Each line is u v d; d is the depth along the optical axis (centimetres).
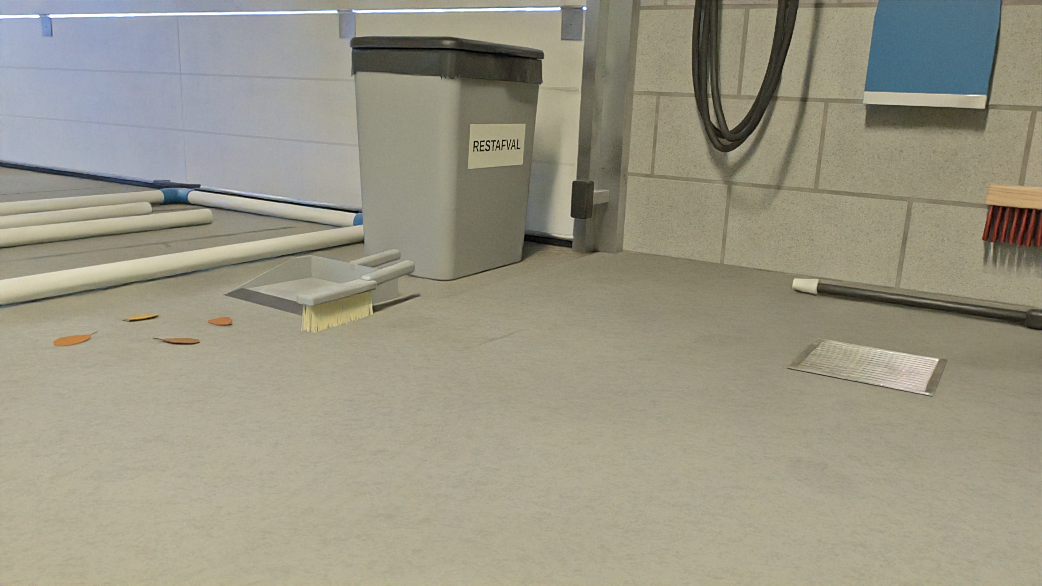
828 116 188.5
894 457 96.5
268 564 69.3
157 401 103.4
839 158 188.9
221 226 231.5
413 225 176.1
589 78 206.0
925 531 79.7
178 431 94.9
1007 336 152.0
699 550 74.5
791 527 79.3
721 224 205.6
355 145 252.1
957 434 104.3
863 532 79.0
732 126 199.9
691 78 202.8
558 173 219.0
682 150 207.2
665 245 214.1
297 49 257.0
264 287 162.4
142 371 113.8
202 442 92.3
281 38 259.6
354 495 81.8
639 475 88.9
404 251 179.0
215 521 75.8
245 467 86.7
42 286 145.7
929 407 113.4
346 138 253.6
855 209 189.2
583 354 130.1
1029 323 157.7
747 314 159.7
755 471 91.1
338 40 248.2
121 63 300.8
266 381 112.1
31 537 71.8
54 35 317.8
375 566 69.7
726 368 126.3
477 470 88.4
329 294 136.2
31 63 328.6
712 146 203.2
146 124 299.9
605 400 110.6
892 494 87.1
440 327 141.6
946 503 85.6
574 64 211.0
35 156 338.8
